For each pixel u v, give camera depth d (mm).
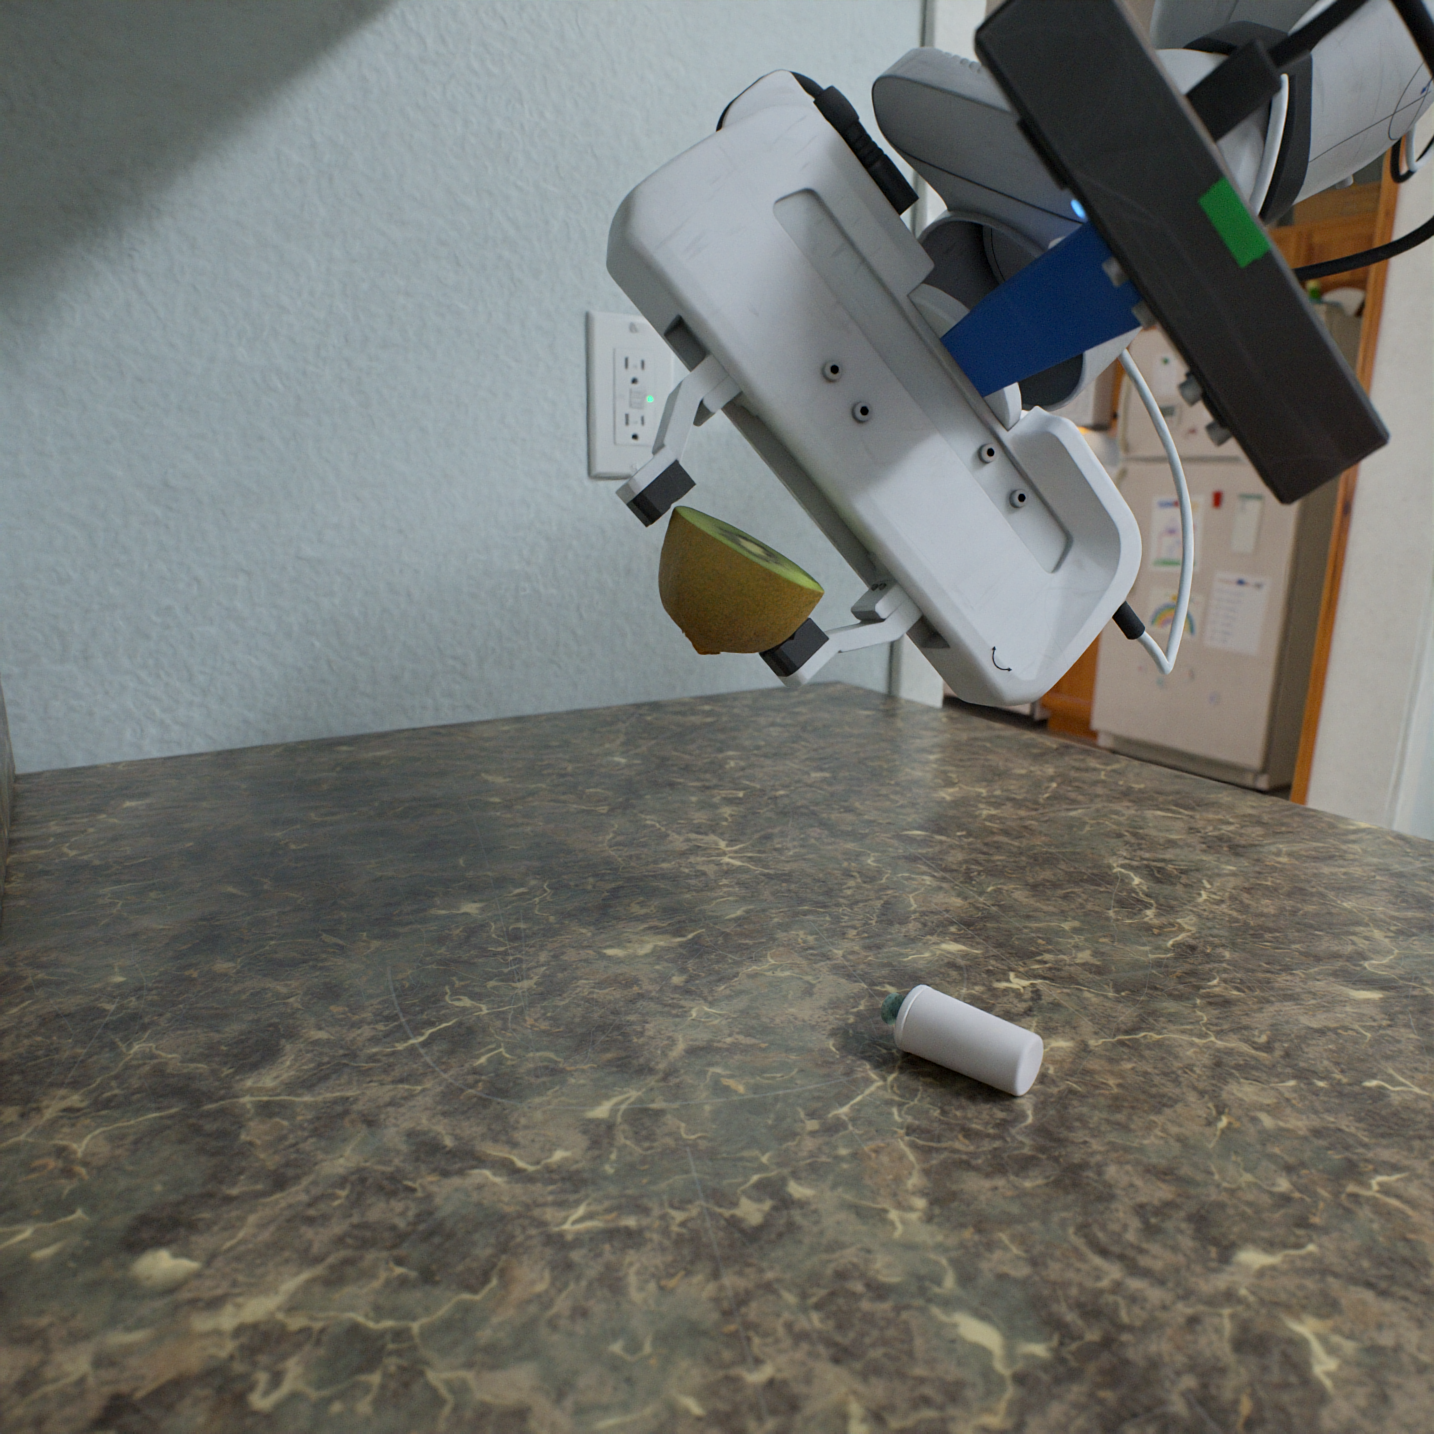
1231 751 3770
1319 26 199
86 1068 294
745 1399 193
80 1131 266
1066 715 4676
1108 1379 199
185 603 612
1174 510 3838
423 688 706
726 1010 338
